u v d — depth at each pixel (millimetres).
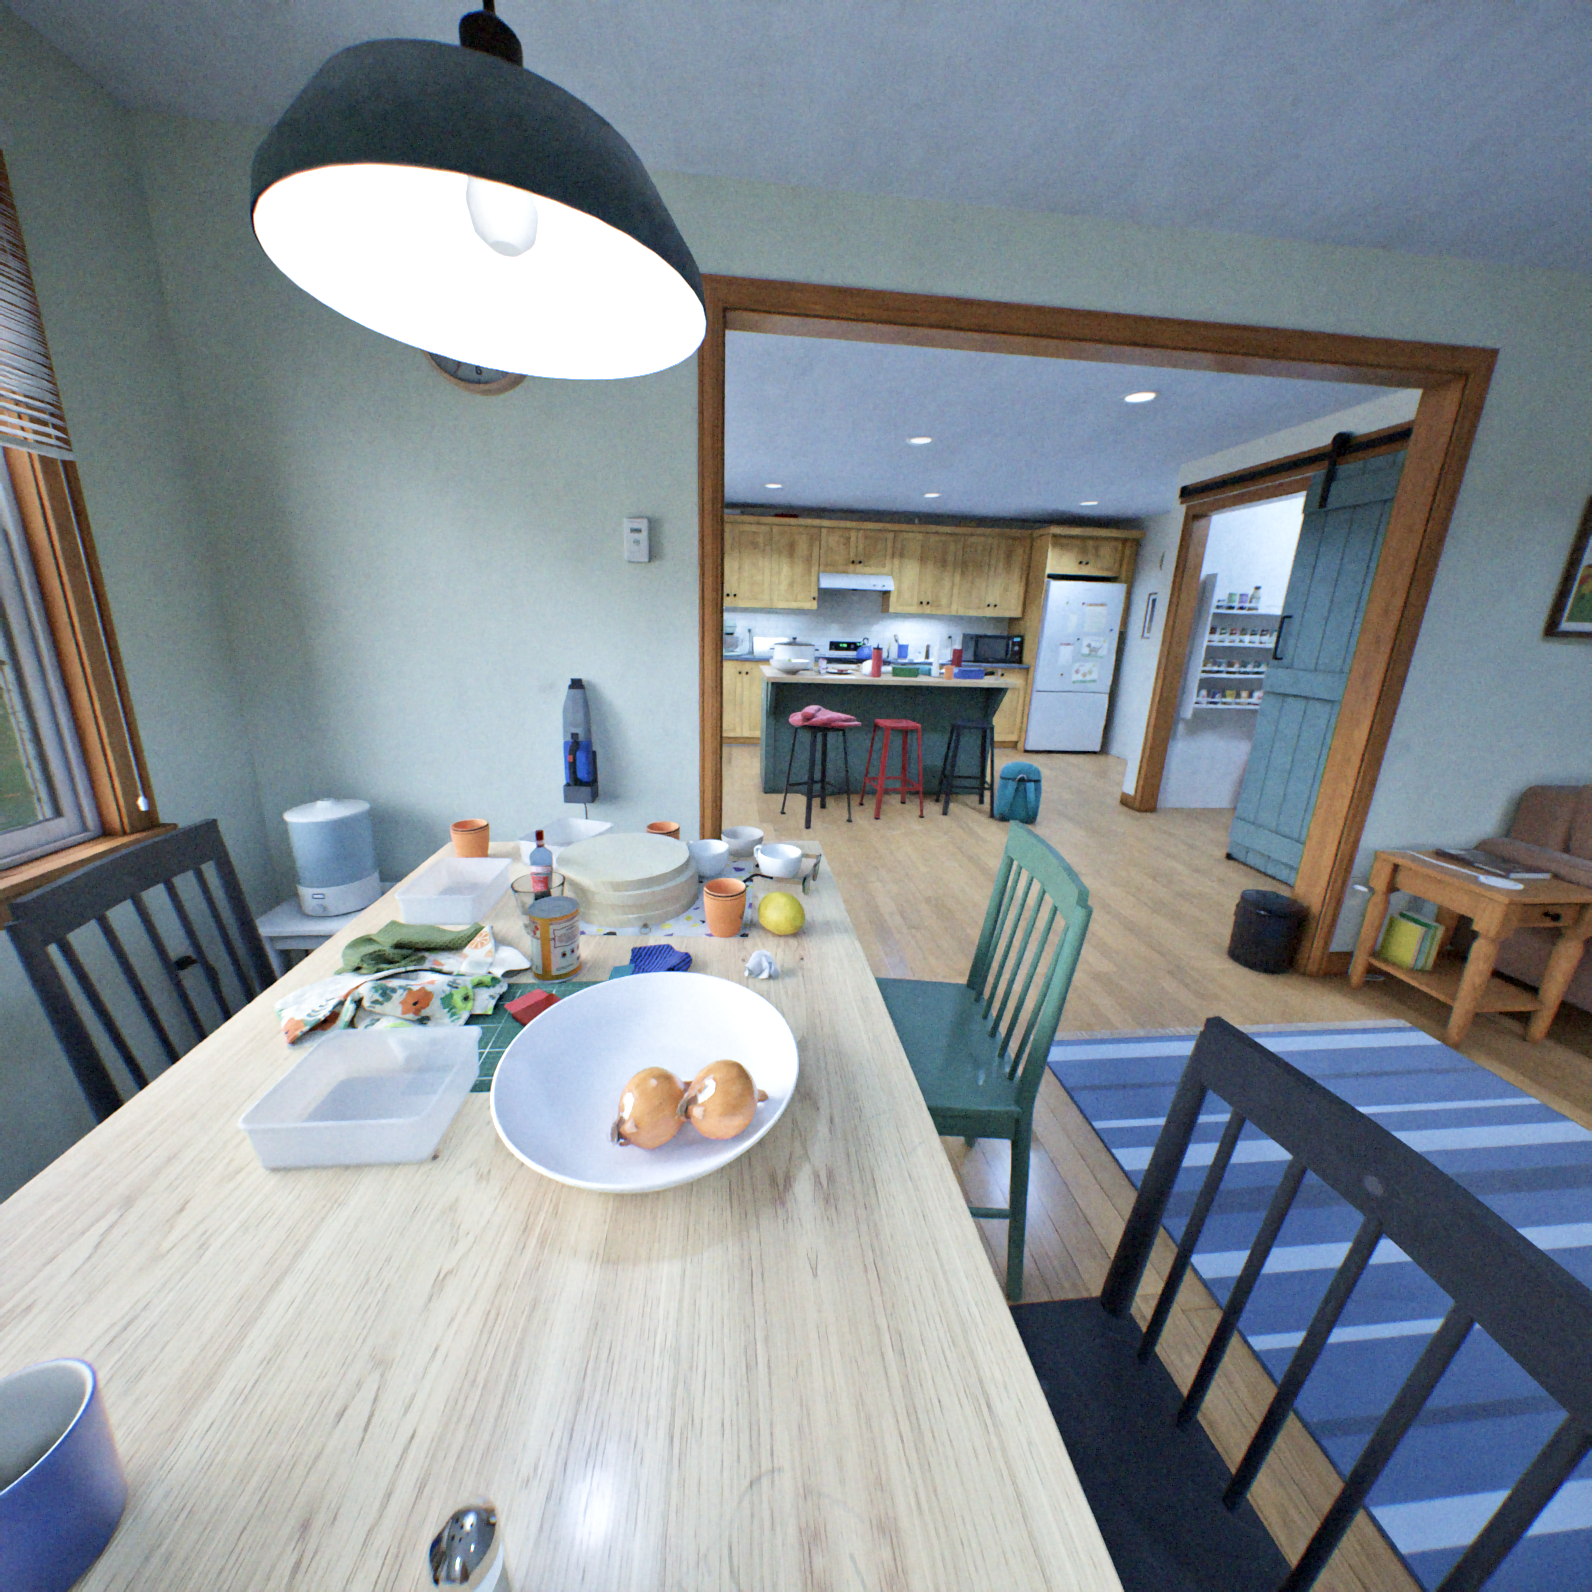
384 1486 392
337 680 1803
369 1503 384
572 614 1823
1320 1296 1242
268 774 1850
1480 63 1208
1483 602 2110
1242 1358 1136
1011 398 3066
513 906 1163
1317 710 3137
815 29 1188
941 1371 462
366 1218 562
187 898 1615
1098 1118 1675
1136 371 2695
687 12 1163
